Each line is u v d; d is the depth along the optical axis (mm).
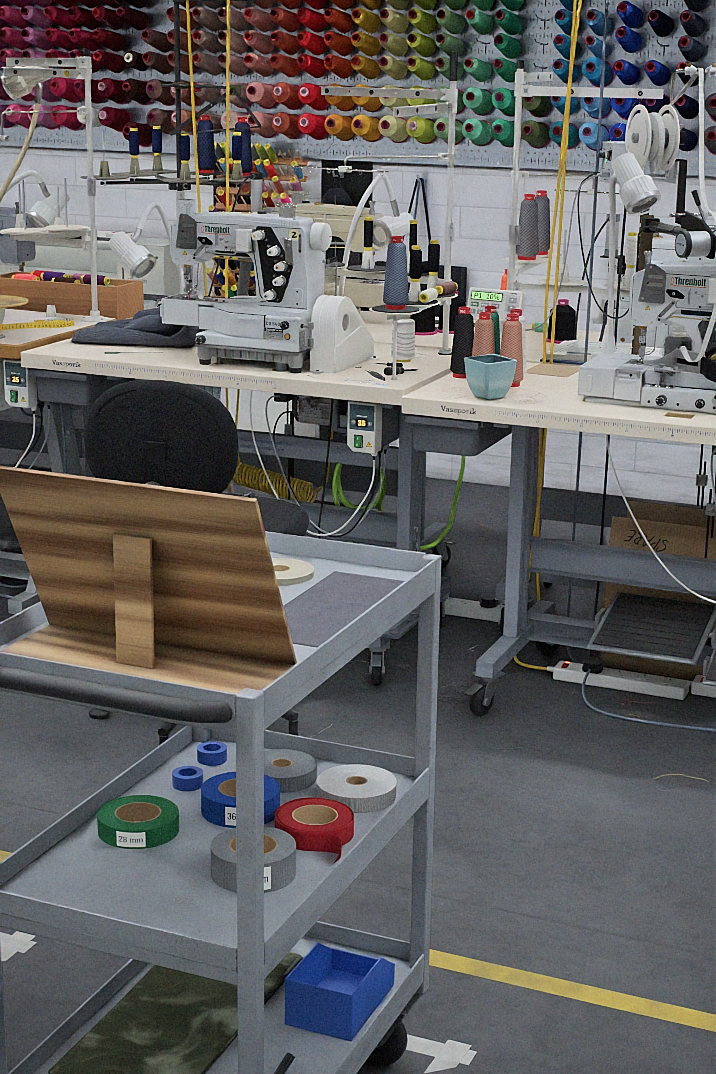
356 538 4370
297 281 4038
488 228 5812
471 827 3403
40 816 3423
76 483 1940
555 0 5498
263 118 5890
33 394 4382
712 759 3747
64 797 3511
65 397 4271
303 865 2218
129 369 4153
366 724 3911
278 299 4066
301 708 3999
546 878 3199
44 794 3523
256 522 1870
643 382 3861
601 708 4026
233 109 6052
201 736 2600
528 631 4158
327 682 4164
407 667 4273
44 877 2176
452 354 4013
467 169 5787
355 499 5842
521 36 5573
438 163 5801
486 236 5823
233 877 2140
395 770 2501
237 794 1896
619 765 3708
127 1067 2280
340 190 5937
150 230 6339
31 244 5233
